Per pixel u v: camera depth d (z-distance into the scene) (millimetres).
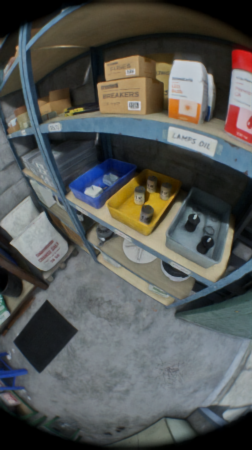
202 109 156
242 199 465
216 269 395
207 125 185
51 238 1050
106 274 1281
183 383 549
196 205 576
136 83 166
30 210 1058
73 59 335
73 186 618
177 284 726
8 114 580
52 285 1200
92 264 1349
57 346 809
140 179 635
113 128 228
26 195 1149
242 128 127
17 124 529
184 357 735
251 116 102
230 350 659
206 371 583
